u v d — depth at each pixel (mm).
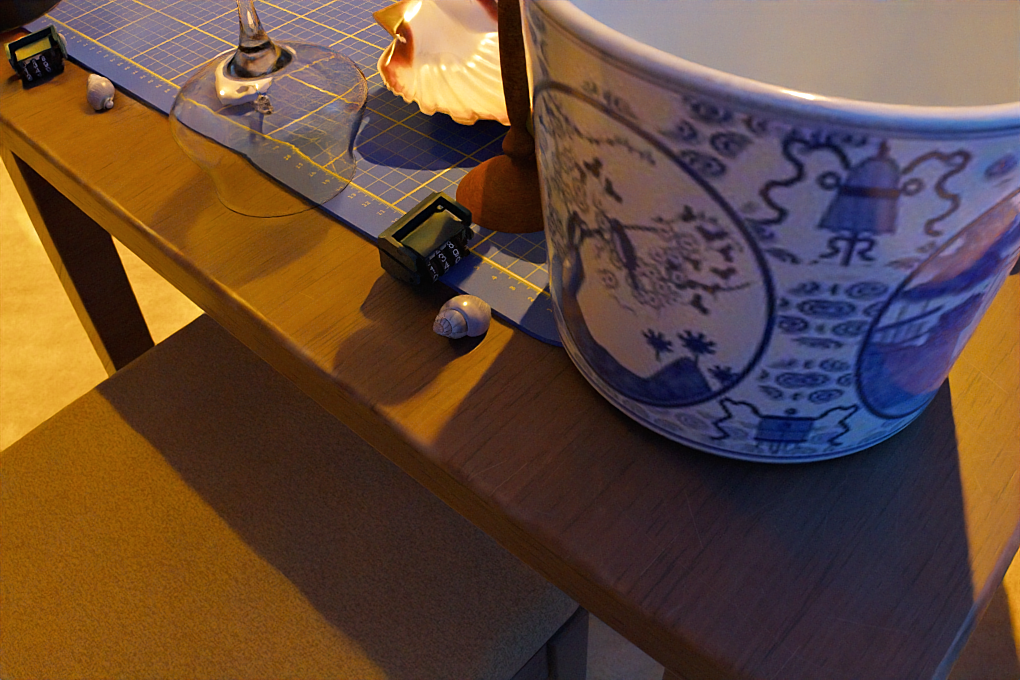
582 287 283
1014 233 225
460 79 470
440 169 424
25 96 511
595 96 219
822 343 243
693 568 274
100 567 610
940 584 265
